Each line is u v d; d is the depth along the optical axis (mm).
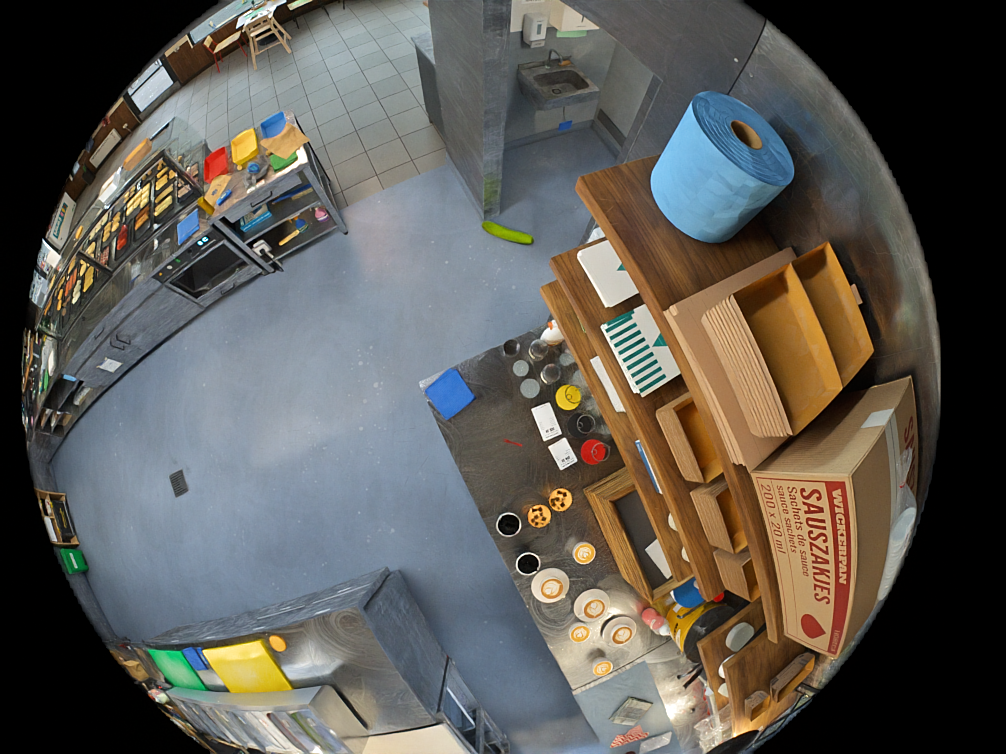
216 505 2486
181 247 1890
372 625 1575
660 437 882
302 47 3238
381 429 2571
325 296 2713
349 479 2522
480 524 2477
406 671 1588
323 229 2624
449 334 2662
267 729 1190
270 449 2552
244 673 1453
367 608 1686
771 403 433
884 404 363
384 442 2558
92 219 2986
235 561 2422
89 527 2400
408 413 2586
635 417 890
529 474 1644
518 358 1717
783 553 485
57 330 1774
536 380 1703
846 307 460
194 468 2527
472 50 1376
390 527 2475
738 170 414
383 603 1836
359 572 2426
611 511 1273
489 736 1974
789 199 517
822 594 369
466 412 1685
